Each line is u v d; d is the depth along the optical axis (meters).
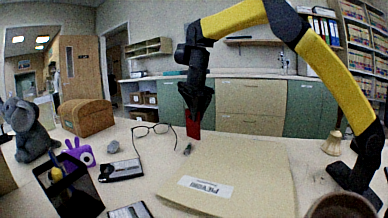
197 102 0.413
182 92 0.476
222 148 0.359
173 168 0.324
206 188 0.230
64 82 2.416
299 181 0.207
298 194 0.178
